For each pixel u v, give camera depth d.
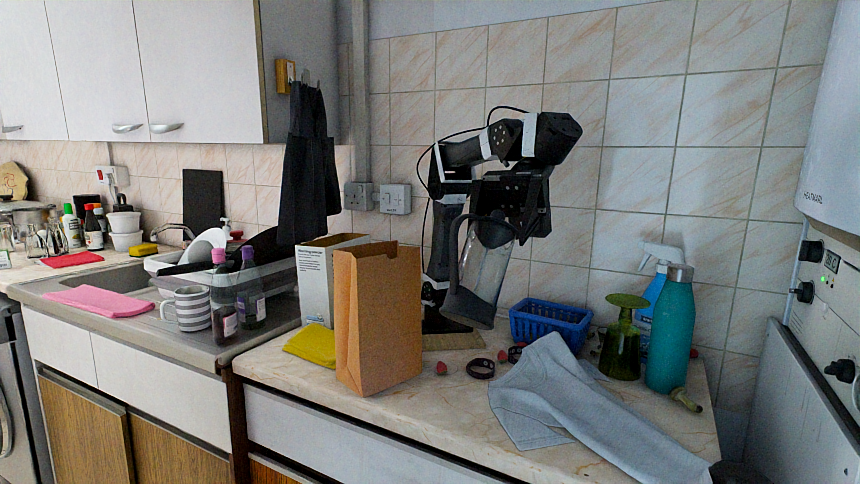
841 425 0.578
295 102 1.142
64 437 1.489
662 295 0.849
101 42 1.404
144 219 2.040
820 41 0.837
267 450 1.090
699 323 1.019
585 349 1.052
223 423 1.020
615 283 1.090
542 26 1.061
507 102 1.135
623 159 1.030
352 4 1.272
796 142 0.879
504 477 0.902
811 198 0.691
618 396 0.853
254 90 1.129
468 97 1.183
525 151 0.718
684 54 0.938
